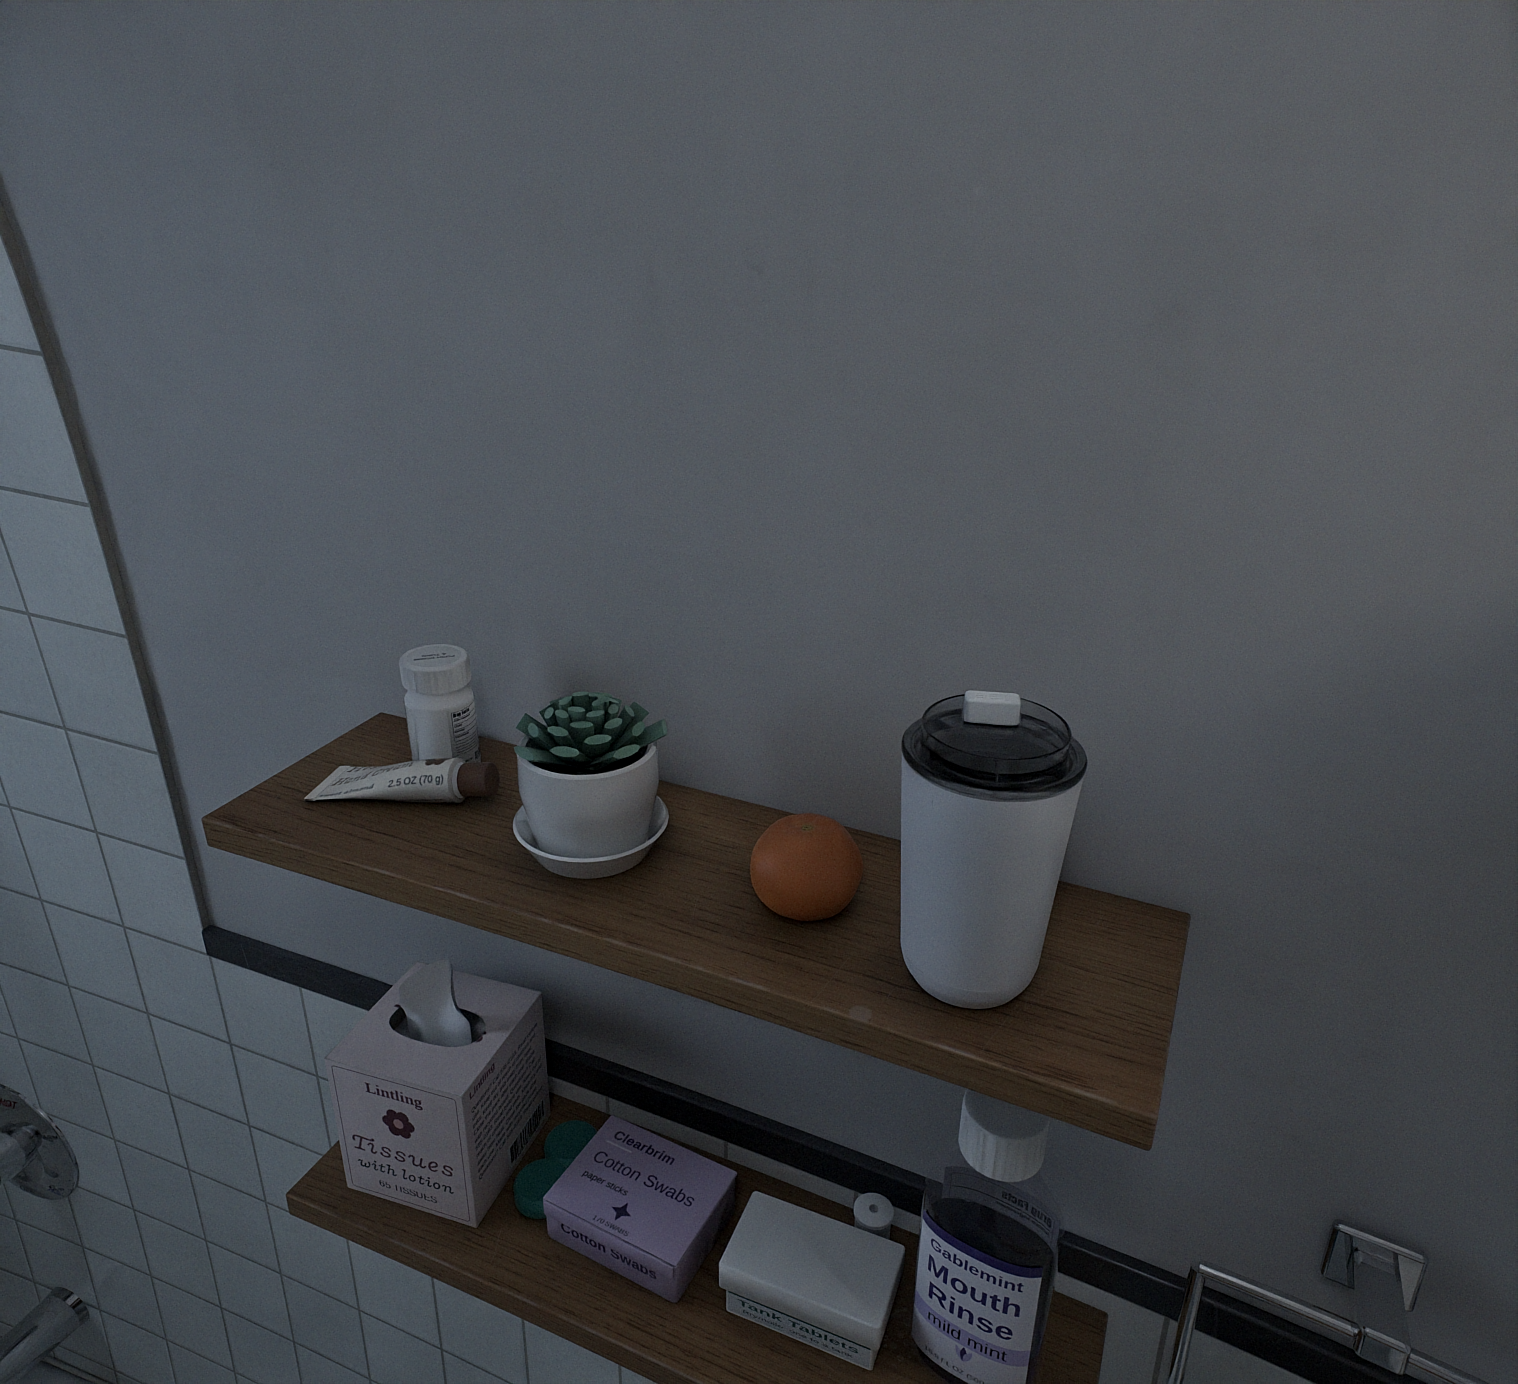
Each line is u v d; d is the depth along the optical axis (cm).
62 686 101.1
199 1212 131.5
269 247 73.6
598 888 66.2
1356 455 53.1
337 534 81.5
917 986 58.9
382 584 81.8
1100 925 63.7
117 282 80.1
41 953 121.9
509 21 61.2
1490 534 52.4
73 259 80.9
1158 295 53.6
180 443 84.1
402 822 72.4
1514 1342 69.0
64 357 85.2
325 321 74.2
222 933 107.4
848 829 72.0
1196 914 65.8
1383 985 63.0
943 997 56.9
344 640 85.7
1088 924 63.8
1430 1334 71.1
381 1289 121.9
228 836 72.4
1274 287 51.7
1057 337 56.1
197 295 77.7
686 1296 80.4
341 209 70.2
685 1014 87.2
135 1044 122.1
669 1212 81.5
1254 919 64.5
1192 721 61.2
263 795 75.2
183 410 82.6
